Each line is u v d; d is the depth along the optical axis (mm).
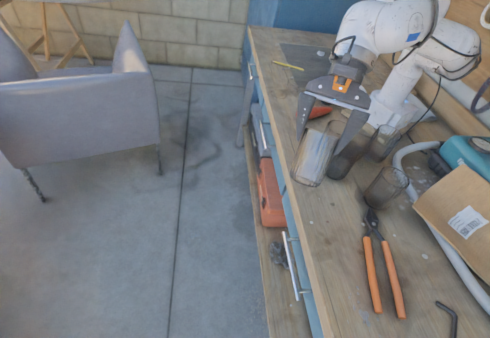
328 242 583
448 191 676
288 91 1013
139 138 1434
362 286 525
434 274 563
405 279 547
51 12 2325
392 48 417
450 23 547
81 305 1175
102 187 1614
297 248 711
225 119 2246
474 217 639
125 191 1616
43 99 1098
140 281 1275
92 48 2573
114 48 2590
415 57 750
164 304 1221
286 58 1213
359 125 456
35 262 1271
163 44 2600
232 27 2537
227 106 2382
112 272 1286
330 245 578
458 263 569
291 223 763
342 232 606
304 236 592
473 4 916
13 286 1190
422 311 506
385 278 543
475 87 900
